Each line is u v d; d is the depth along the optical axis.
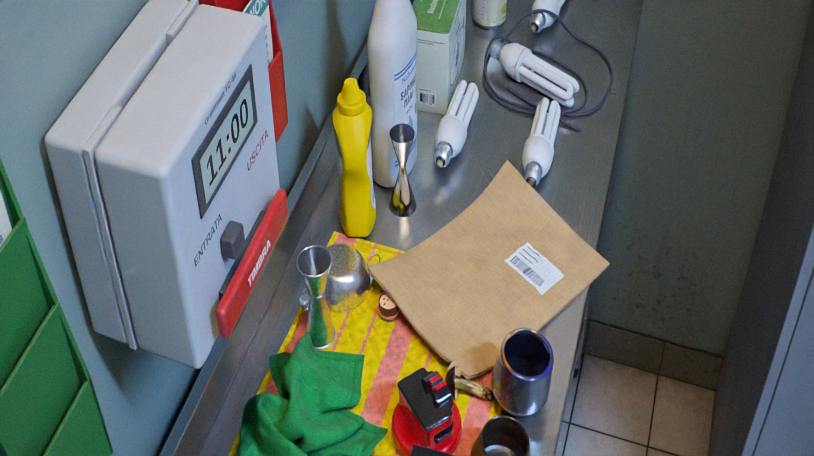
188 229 0.803
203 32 0.867
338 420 1.166
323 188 1.447
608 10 1.749
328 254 1.200
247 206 0.919
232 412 1.193
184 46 0.854
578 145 1.504
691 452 2.170
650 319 2.238
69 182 0.796
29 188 0.787
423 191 1.444
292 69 1.333
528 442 1.086
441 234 1.378
